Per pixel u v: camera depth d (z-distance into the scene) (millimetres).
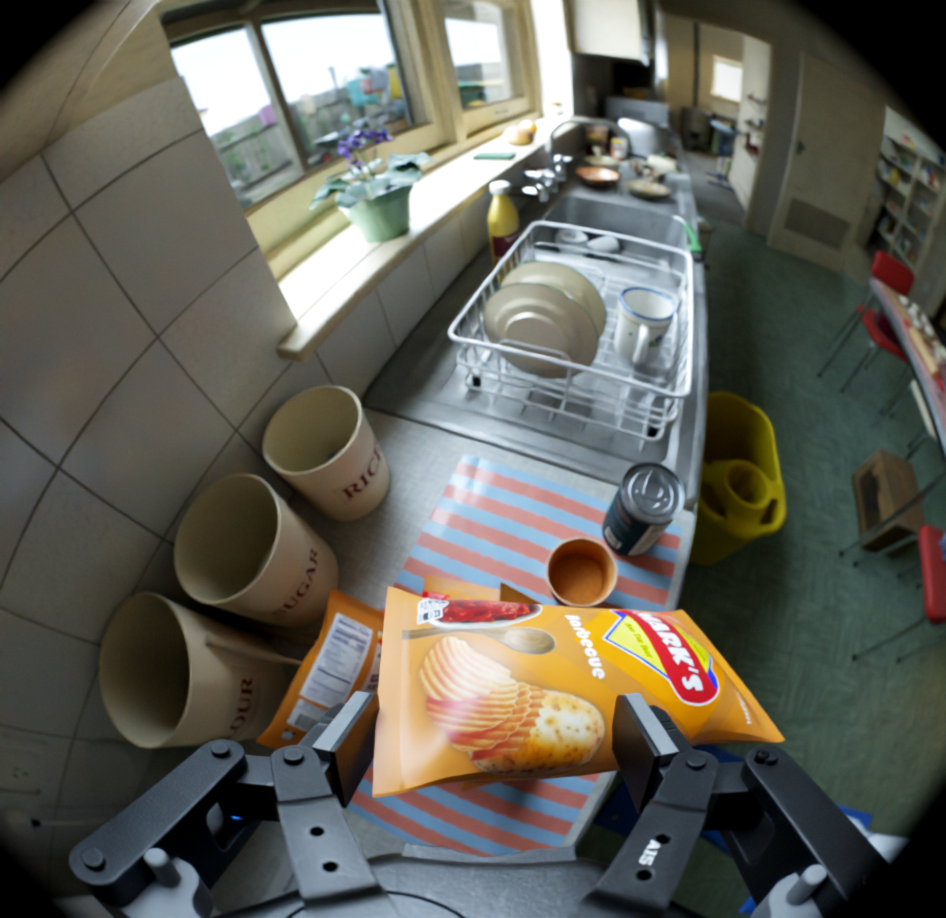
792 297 1897
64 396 201
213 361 338
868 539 967
